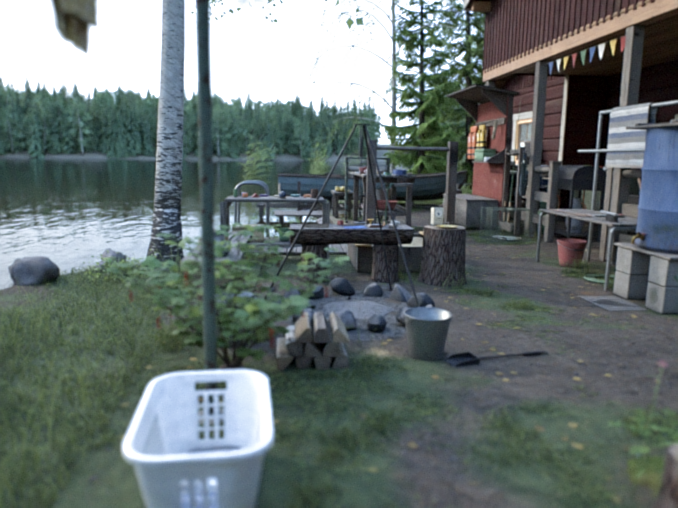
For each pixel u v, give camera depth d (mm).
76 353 2910
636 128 4102
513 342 3202
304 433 2109
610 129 5409
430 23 13627
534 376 2705
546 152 10344
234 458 1428
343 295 4239
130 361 2756
